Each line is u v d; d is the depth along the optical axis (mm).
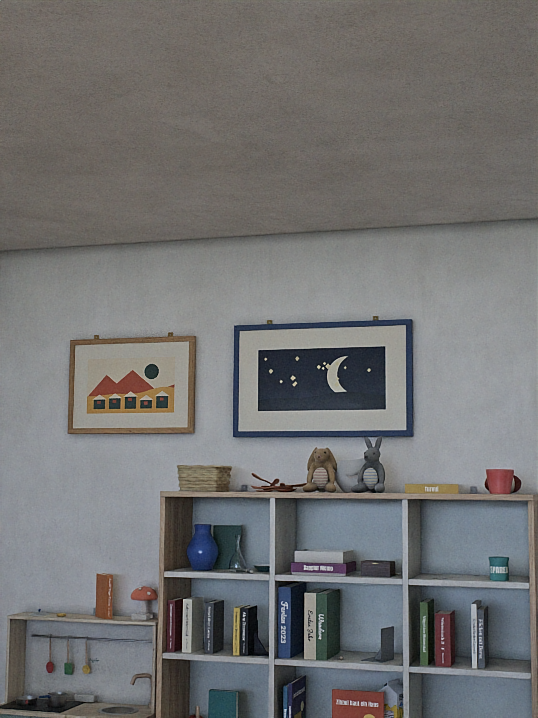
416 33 2740
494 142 3594
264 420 4819
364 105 3257
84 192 4245
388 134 3522
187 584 4792
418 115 3341
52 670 4939
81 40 2800
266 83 3087
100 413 5051
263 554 4758
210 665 4769
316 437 4763
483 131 3485
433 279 4696
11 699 4896
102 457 5045
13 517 5140
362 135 3534
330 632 4410
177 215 4592
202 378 4948
